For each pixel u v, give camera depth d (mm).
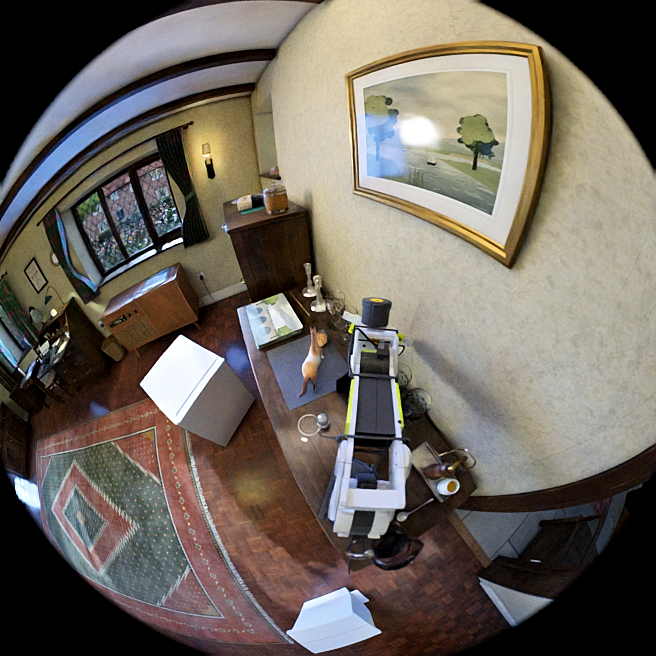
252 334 907
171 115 748
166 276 1525
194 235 1686
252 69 518
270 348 849
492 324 327
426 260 436
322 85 370
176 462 1049
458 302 394
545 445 218
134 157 822
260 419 1375
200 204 1544
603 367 110
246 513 875
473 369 405
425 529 350
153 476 912
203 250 1880
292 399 689
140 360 1715
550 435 210
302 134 647
